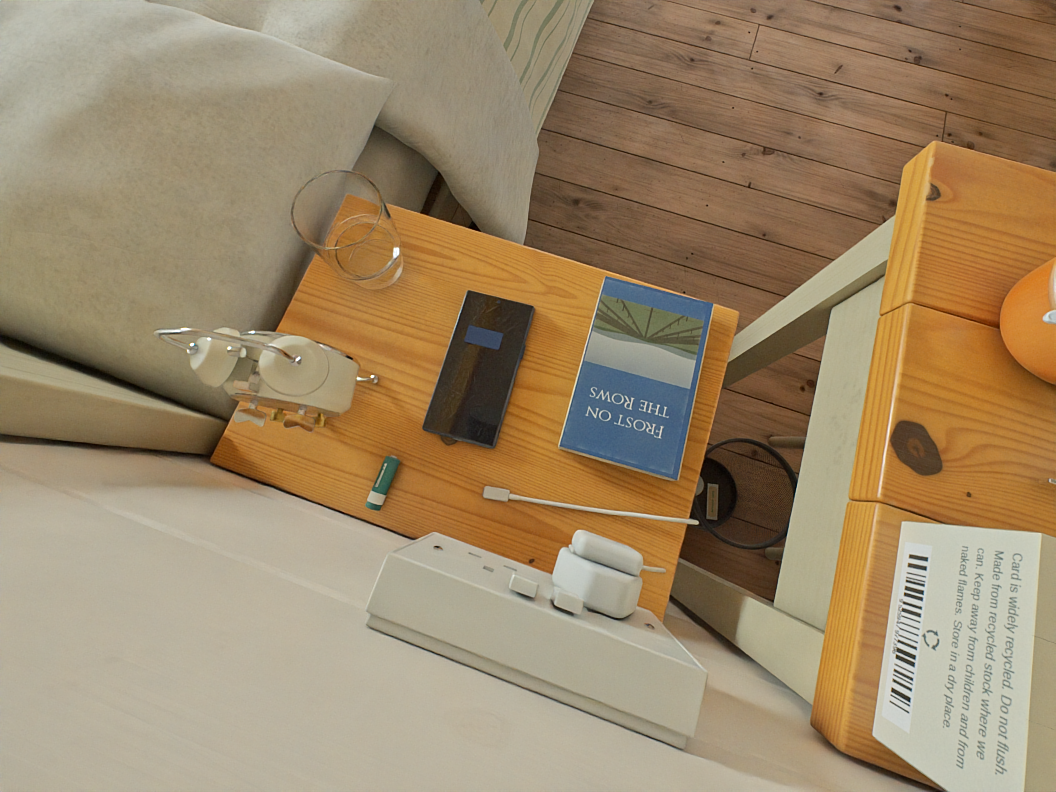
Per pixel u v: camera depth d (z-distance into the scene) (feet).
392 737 0.400
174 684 0.371
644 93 4.116
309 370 0.958
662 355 1.305
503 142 2.361
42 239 1.239
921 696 0.677
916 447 0.849
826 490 1.135
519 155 2.559
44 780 0.259
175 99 1.333
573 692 0.576
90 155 1.267
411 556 0.637
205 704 0.361
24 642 0.360
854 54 4.221
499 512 1.264
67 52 1.299
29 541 0.516
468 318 1.372
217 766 0.308
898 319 0.936
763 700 0.906
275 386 0.943
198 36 1.403
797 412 3.418
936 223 0.965
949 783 0.601
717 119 4.045
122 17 1.368
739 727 0.717
